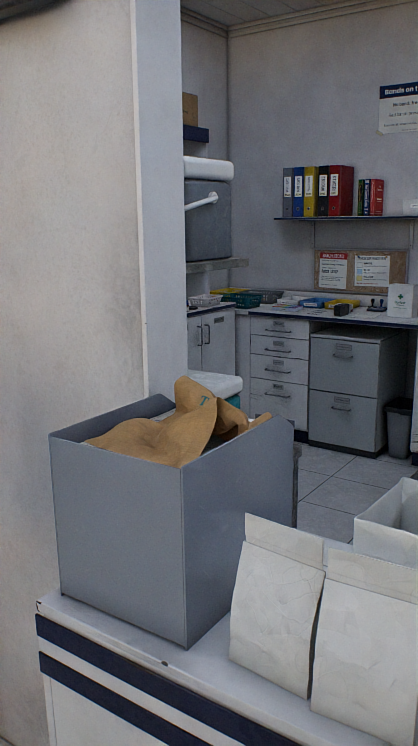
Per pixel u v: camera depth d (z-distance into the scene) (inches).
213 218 53.02
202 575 34.92
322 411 164.75
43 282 51.46
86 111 45.22
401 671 27.39
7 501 60.66
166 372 48.00
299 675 30.98
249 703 30.71
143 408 44.43
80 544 37.79
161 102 43.74
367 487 143.02
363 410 158.05
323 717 29.75
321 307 172.24
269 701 30.82
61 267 49.89
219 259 54.28
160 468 32.87
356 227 172.86
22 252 52.21
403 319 152.29
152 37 42.18
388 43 158.34
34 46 46.87
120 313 47.24
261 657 32.37
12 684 67.14
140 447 36.76
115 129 44.03
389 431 159.05
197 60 173.44
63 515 38.13
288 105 176.98
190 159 49.70
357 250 173.37
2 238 53.32
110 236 46.28
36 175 49.46
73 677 38.43
